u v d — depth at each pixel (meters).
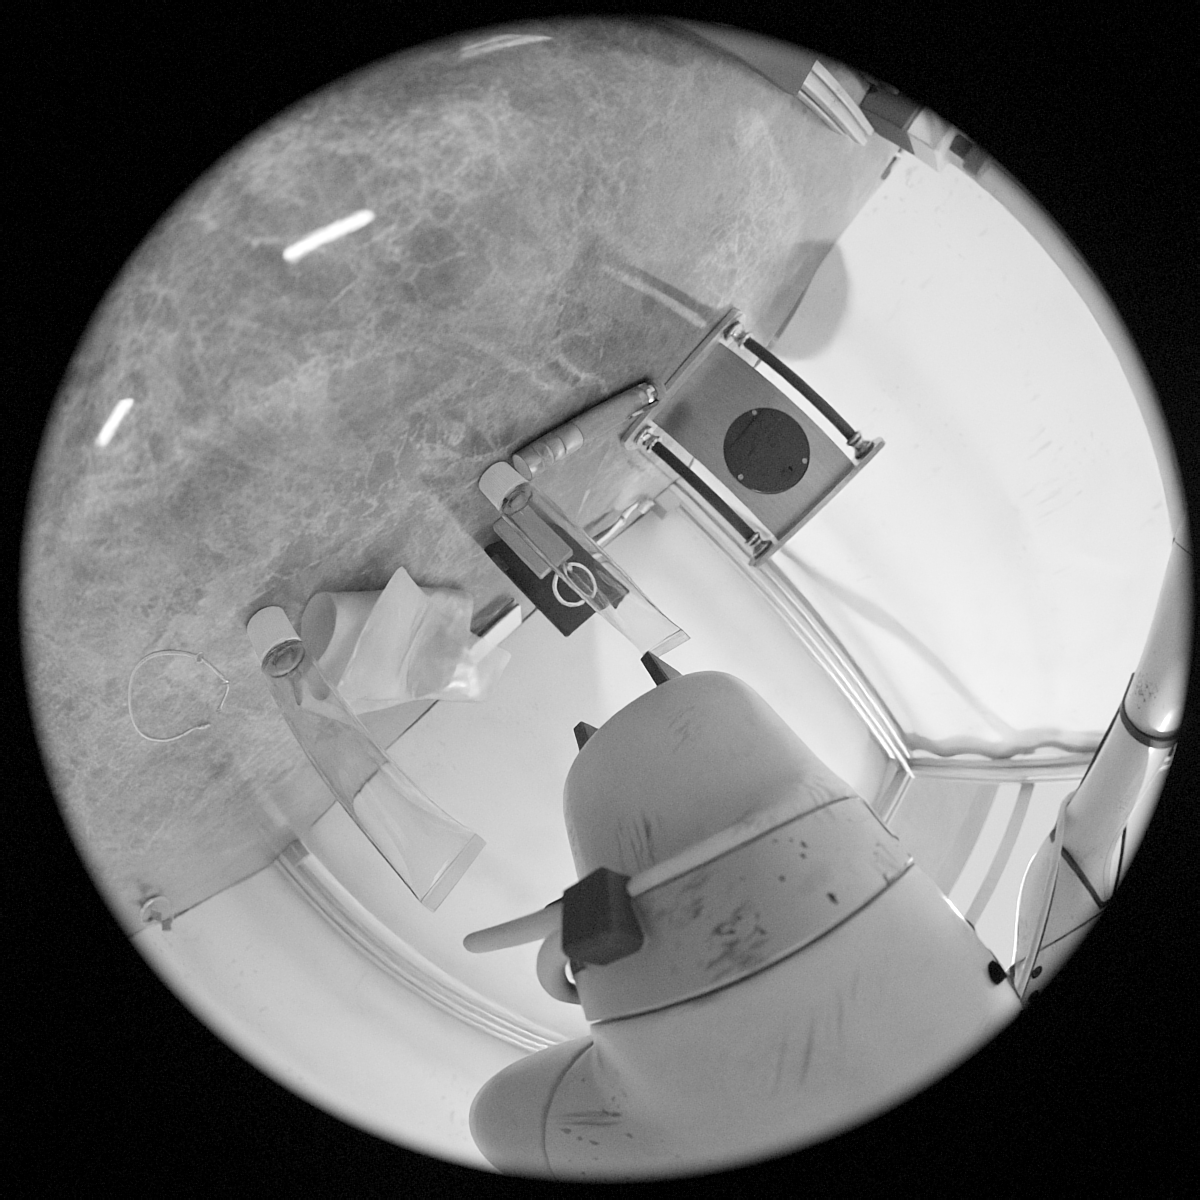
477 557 0.256
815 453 0.238
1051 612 0.210
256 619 0.099
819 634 0.631
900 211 0.103
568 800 0.091
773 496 0.265
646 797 0.069
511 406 0.149
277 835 0.280
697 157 0.060
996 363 0.142
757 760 0.065
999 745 0.368
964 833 0.679
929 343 0.193
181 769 0.080
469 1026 0.308
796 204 0.108
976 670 0.372
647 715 0.087
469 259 0.068
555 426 0.193
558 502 0.297
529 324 0.111
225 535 0.068
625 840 0.065
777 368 0.223
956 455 0.257
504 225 0.063
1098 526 0.105
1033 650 0.264
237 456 0.057
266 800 0.201
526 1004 0.390
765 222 0.119
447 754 0.518
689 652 0.624
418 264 0.058
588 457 0.267
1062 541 0.164
